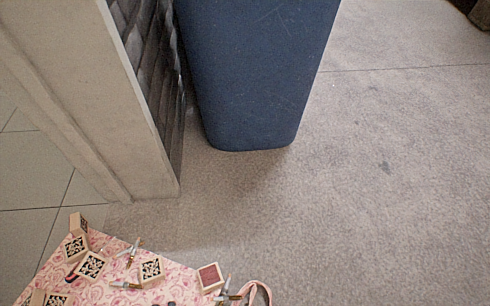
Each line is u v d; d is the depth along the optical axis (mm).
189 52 560
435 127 898
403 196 736
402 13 1403
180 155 785
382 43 1221
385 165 800
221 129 734
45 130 477
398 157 819
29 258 629
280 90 622
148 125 489
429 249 648
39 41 345
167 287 583
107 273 599
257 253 639
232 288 592
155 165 595
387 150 836
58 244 649
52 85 401
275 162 805
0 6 308
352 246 651
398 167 796
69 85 404
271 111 680
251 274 610
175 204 717
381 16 1381
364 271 616
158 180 648
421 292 590
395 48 1195
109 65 382
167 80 669
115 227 676
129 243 652
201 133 875
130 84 411
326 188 750
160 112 586
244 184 757
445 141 860
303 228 678
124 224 681
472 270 619
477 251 646
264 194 737
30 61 367
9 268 615
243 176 773
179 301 566
